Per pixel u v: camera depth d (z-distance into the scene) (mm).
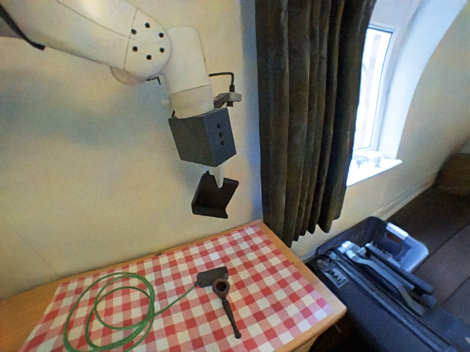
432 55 778
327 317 329
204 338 314
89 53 157
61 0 136
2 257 385
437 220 1292
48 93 304
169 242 583
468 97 1182
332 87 436
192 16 351
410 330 315
